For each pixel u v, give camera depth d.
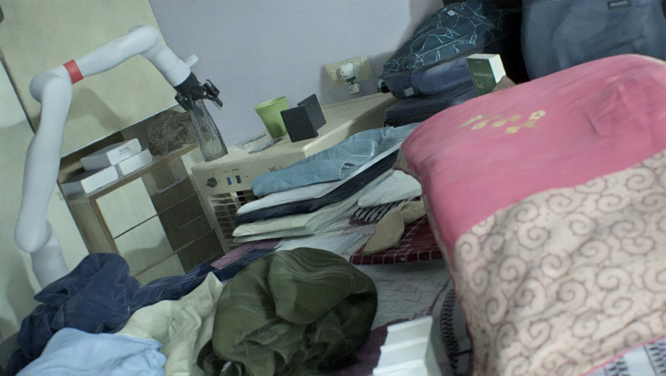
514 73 2.483
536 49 2.216
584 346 0.769
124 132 4.273
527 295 0.809
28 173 2.555
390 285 1.491
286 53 3.418
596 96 1.036
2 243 3.247
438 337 1.021
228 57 3.632
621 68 1.082
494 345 0.811
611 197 0.886
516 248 0.859
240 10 3.479
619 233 0.826
